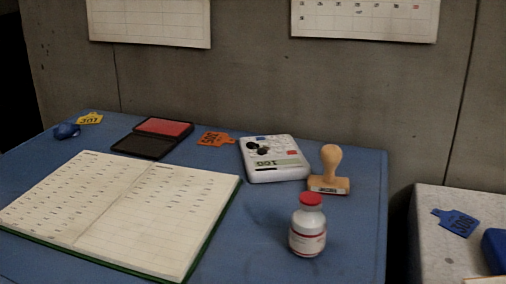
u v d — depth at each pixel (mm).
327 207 515
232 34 700
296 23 637
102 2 781
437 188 618
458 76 566
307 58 660
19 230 474
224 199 524
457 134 598
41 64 935
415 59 586
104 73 858
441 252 477
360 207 509
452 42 553
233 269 416
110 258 421
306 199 409
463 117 584
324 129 694
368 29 594
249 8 669
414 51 582
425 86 594
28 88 2695
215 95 762
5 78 2662
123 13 770
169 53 769
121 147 706
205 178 577
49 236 455
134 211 504
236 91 740
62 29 864
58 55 899
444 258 466
